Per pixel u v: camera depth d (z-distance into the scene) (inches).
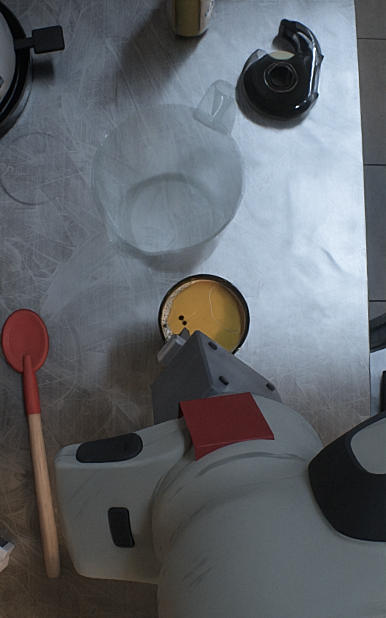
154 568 14.14
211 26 30.63
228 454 12.65
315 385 28.82
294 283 29.30
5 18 29.90
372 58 68.25
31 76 29.89
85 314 29.13
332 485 10.75
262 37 30.57
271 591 9.38
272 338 29.04
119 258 29.40
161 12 30.70
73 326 29.07
